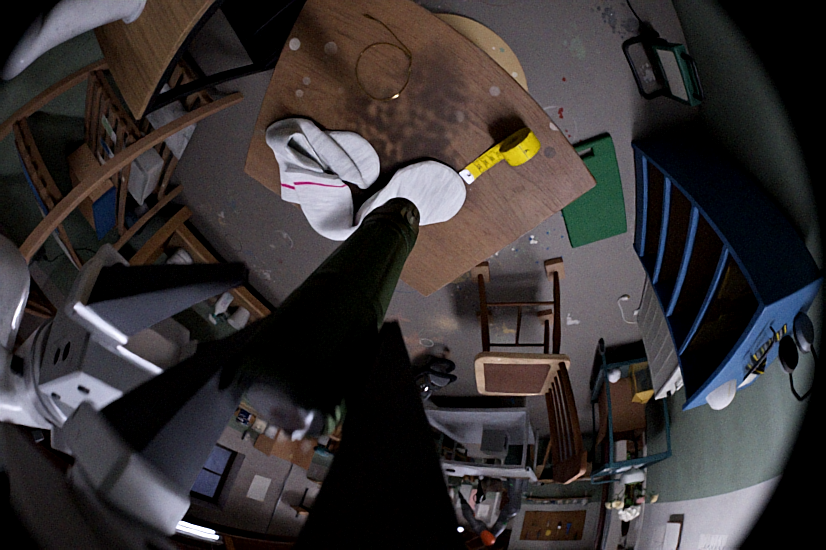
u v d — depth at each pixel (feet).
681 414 2.304
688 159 1.190
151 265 0.203
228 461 6.420
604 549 3.714
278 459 7.438
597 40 1.249
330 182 1.104
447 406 9.579
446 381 6.100
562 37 1.417
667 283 2.051
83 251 3.640
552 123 0.723
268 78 2.565
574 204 2.651
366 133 0.985
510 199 1.017
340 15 0.615
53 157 1.231
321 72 0.811
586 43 1.339
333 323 0.168
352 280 0.216
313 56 0.761
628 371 3.966
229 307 6.781
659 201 1.918
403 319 5.765
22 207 0.978
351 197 1.234
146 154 2.870
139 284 0.186
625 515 2.063
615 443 6.521
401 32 0.639
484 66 0.661
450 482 13.631
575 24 1.237
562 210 2.791
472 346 5.823
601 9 0.945
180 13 0.563
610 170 2.145
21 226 1.101
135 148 1.621
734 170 0.702
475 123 0.832
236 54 2.293
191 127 2.516
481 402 8.417
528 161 0.868
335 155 1.000
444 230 1.248
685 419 2.116
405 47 0.681
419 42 0.655
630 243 2.740
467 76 0.708
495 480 7.894
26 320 1.915
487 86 0.713
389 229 0.340
